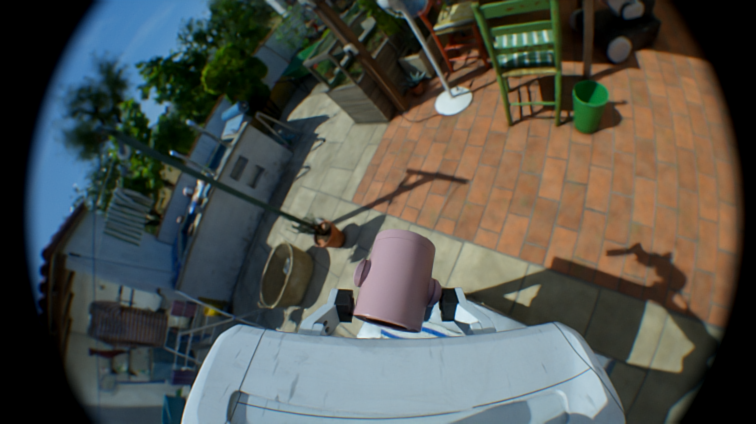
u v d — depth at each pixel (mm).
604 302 767
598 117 901
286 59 3718
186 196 3130
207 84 2949
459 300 134
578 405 55
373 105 1914
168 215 3041
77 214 1671
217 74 3030
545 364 77
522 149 1279
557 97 980
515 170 1268
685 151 633
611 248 824
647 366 523
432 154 1670
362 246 1734
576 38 1229
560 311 883
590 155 1013
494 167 1358
